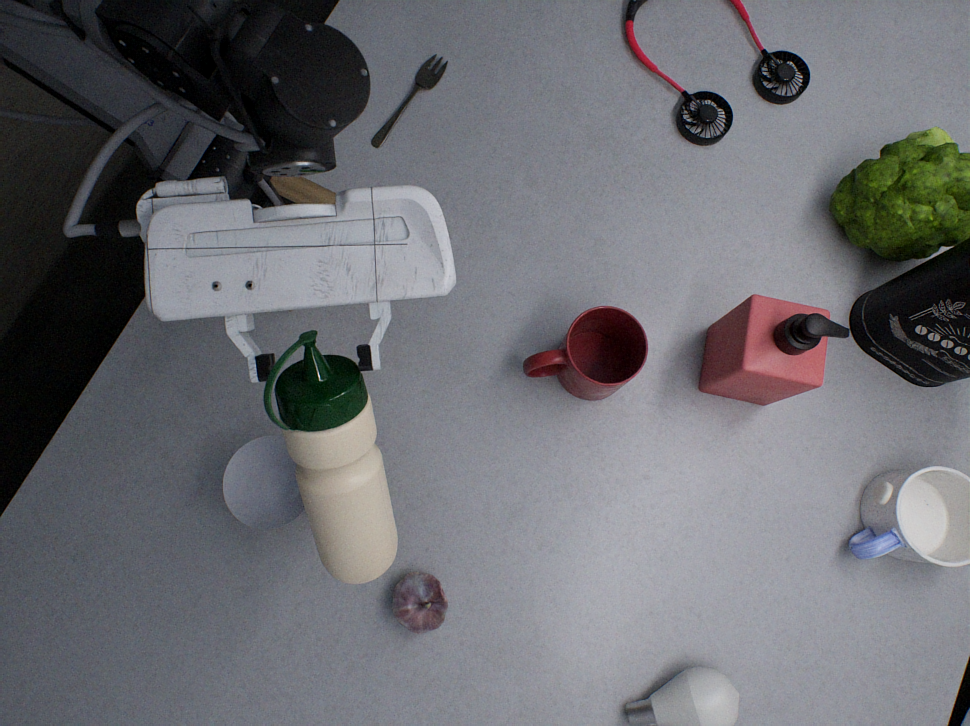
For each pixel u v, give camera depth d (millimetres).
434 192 797
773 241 793
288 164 431
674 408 746
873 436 744
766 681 686
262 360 451
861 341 759
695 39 851
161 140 596
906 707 684
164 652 680
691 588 705
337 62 380
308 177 798
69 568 696
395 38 842
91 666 676
